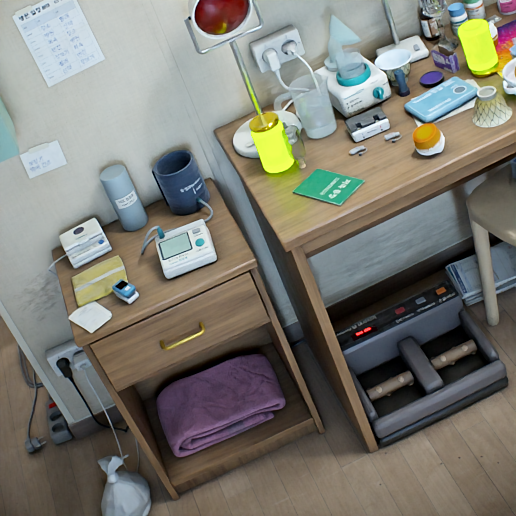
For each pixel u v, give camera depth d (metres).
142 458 2.873
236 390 2.800
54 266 2.744
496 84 2.445
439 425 2.632
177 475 2.685
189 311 2.422
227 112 2.692
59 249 2.702
